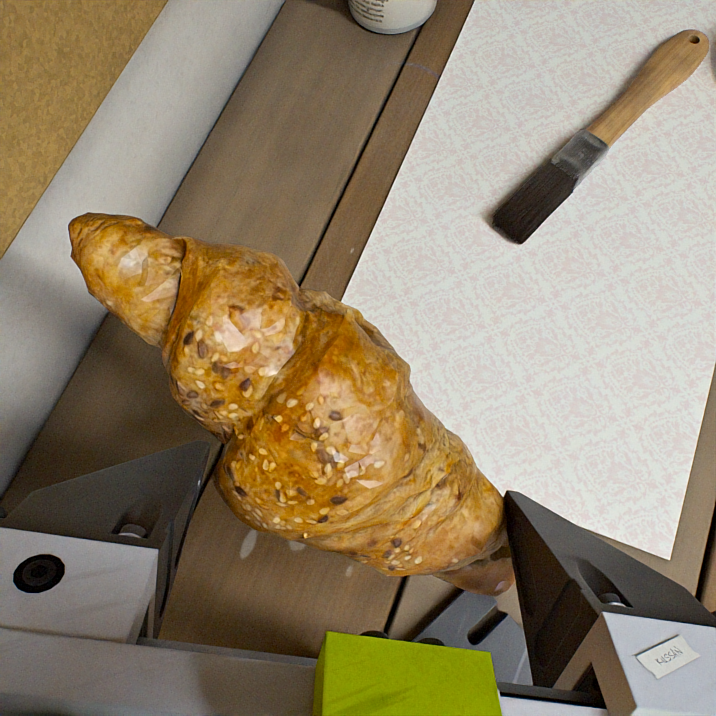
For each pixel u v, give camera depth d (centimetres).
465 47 49.3
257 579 36.9
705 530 36.0
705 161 44.1
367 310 42.1
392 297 42.3
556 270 42.1
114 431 40.8
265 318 14.9
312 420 14.9
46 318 38.9
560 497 37.0
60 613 10.7
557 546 16.3
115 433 40.8
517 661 33.5
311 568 36.9
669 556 35.4
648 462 37.3
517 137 46.0
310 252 44.4
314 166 46.8
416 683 9.8
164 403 41.2
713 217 42.5
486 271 42.4
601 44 48.4
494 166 45.3
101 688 9.7
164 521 13.6
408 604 35.9
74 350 42.5
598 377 39.3
